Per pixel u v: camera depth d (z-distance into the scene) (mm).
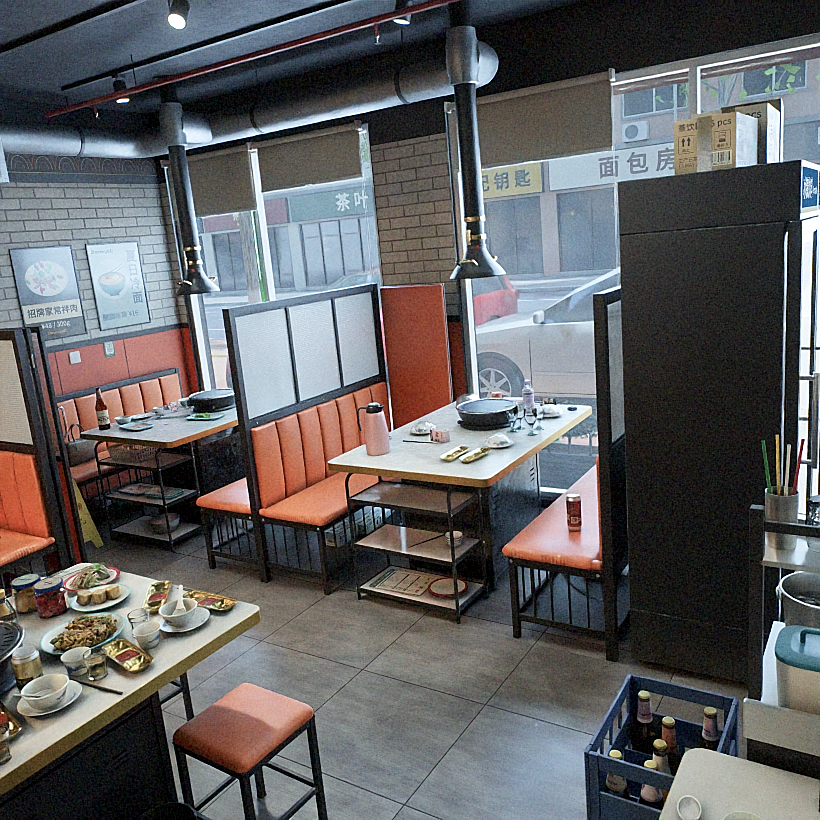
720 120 2538
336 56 4842
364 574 4247
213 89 5462
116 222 5919
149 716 2248
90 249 5733
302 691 3180
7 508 4161
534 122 4422
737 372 2654
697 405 2754
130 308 6055
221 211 5901
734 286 2595
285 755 2787
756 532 1409
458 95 3881
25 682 1946
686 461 2823
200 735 2234
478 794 2504
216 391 5523
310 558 4052
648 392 2840
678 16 3910
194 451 5053
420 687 3130
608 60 4143
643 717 1971
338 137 5176
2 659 1947
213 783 2675
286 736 2236
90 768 2085
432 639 3494
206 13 3749
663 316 2746
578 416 4278
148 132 5550
